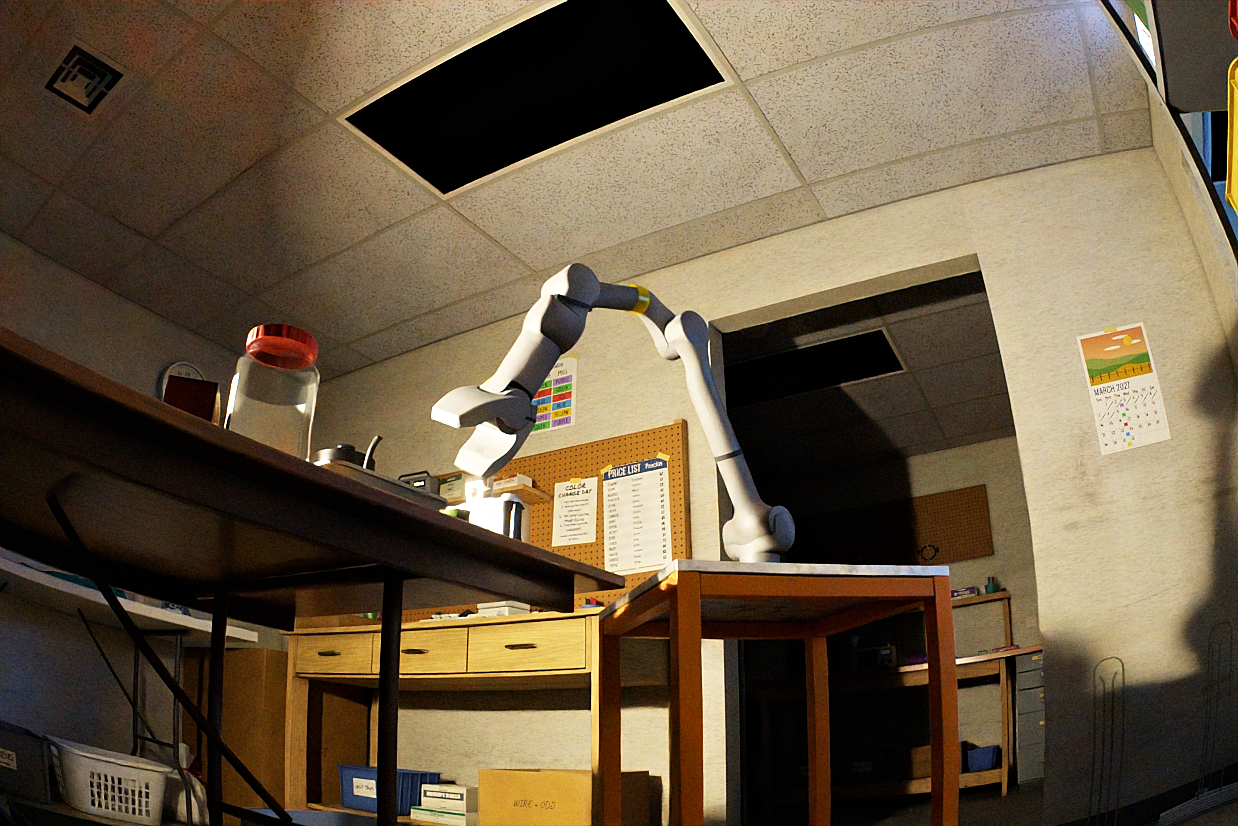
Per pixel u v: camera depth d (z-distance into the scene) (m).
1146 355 2.292
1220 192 2.549
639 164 2.840
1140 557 2.129
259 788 0.972
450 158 2.795
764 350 4.190
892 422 5.096
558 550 3.231
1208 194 0.883
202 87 2.307
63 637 2.874
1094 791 1.948
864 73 2.362
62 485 0.769
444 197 2.997
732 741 2.731
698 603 1.051
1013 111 2.434
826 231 3.117
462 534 0.912
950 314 3.796
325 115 2.523
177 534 0.947
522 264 3.442
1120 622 2.104
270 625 1.419
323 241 3.230
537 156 2.792
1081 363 2.427
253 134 2.576
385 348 4.140
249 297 3.608
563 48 2.316
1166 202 2.355
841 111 2.542
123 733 3.021
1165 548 2.083
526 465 3.453
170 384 0.673
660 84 2.467
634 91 2.499
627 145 2.744
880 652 4.830
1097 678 2.088
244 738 3.021
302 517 0.777
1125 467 2.244
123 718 3.049
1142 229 2.399
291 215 3.045
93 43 1.950
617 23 2.220
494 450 1.154
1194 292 2.223
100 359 3.349
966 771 4.439
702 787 0.963
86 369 0.540
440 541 0.938
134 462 0.617
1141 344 2.312
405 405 4.056
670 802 2.599
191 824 2.563
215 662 1.178
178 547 1.016
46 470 0.721
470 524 0.926
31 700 2.594
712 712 2.742
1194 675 1.872
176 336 3.790
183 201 2.890
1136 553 2.141
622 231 3.230
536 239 3.276
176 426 0.613
